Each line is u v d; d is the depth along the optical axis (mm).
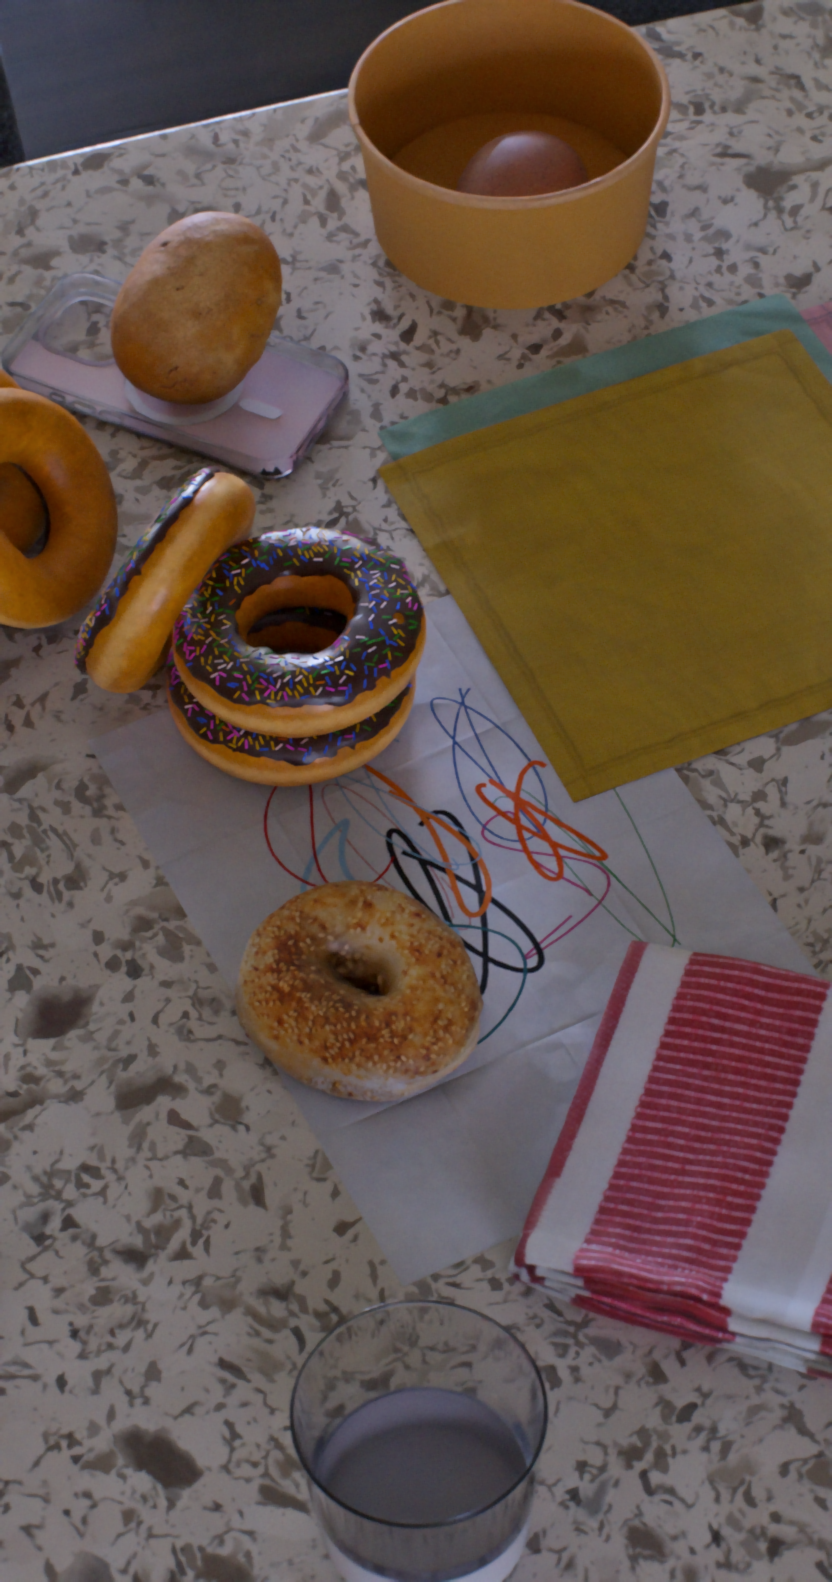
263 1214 1323
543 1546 1234
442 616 1505
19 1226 1321
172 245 1561
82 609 1513
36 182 1684
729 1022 1354
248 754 1427
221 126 1706
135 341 1548
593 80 1664
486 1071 1360
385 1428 1254
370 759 1443
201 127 1706
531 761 1455
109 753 1462
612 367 1592
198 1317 1295
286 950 1356
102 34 3145
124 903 1415
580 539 1525
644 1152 1320
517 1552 1215
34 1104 1356
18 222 1667
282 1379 1278
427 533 1533
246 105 3078
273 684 1396
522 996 1382
